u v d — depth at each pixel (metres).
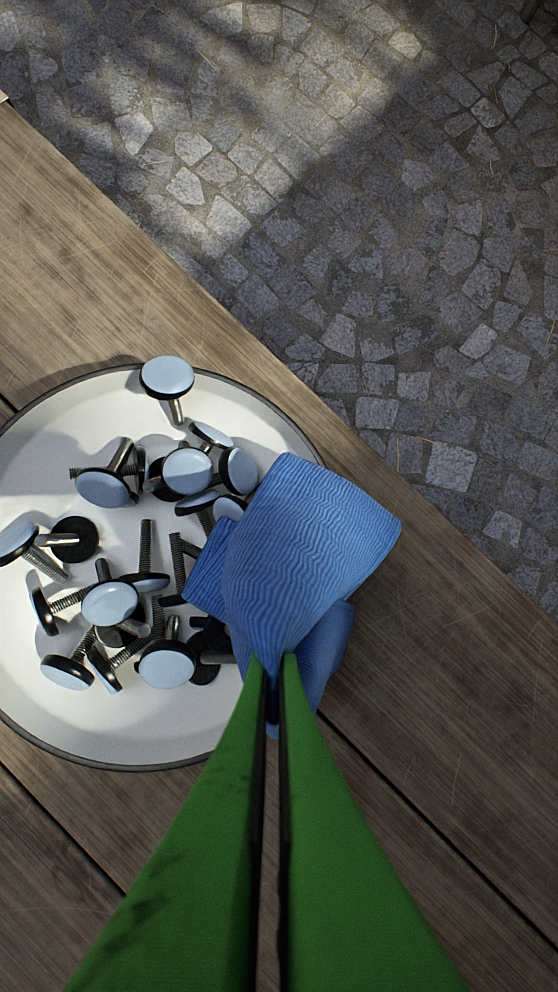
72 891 0.250
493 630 0.283
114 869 0.253
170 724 0.232
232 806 0.057
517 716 0.277
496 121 1.248
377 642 0.278
